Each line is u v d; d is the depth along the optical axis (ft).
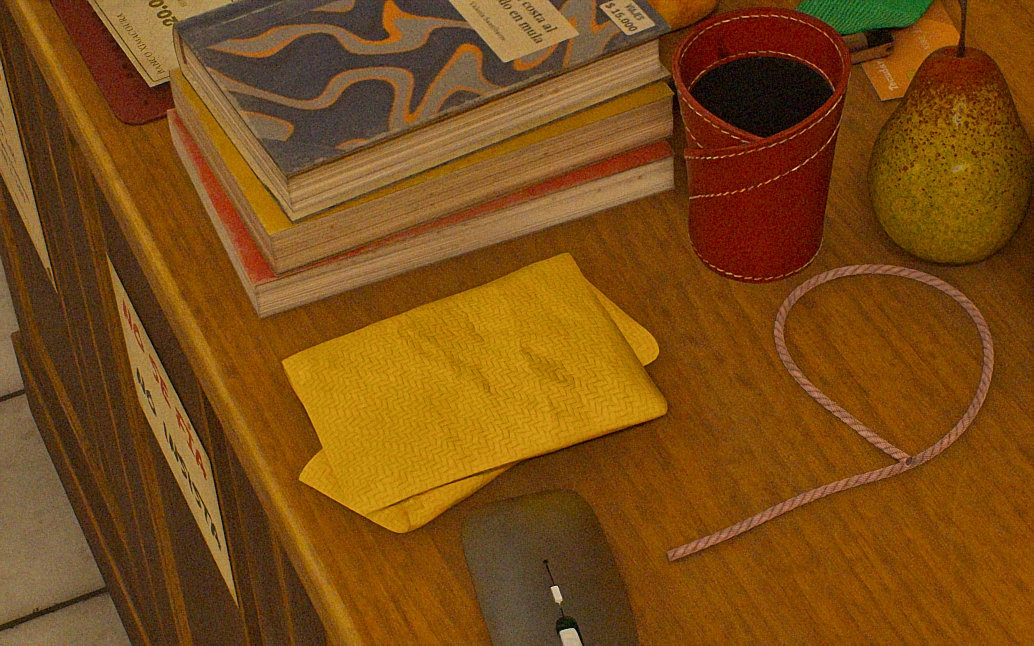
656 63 3.720
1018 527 3.270
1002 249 3.663
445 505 3.297
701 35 3.534
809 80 3.588
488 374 3.368
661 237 3.712
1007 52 4.002
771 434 3.410
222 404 3.530
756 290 3.620
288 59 3.635
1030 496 3.309
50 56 4.102
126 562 6.734
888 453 3.356
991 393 3.450
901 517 3.291
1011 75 3.959
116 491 6.334
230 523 4.587
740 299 3.607
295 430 3.451
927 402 3.442
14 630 7.209
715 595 3.207
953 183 3.485
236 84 3.597
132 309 4.830
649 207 3.762
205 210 3.796
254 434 3.449
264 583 4.355
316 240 3.563
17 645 7.168
